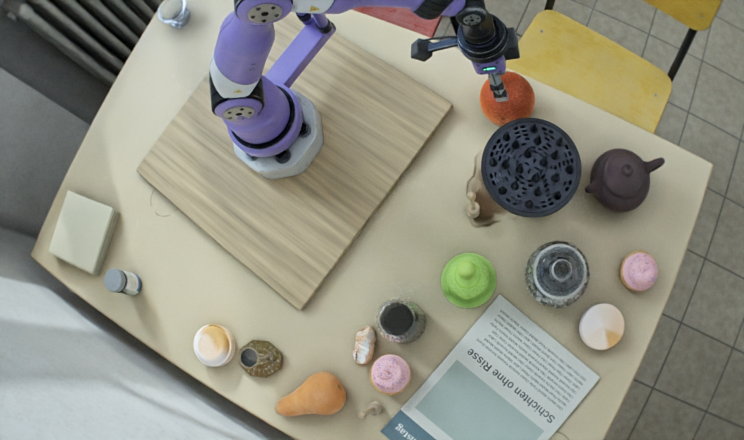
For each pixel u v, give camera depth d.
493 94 0.880
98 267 1.054
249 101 0.811
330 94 1.042
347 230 0.983
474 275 0.866
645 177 0.857
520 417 0.879
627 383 0.862
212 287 1.017
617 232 0.919
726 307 1.524
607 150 0.951
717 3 0.983
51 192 1.521
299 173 1.015
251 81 0.763
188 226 1.051
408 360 0.934
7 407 0.545
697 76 1.689
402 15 1.399
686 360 1.516
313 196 1.006
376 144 1.007
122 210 1.083
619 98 1.264
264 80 0.892
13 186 1.368
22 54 1.431
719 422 1.450
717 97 1.662
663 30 1.742
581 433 0.858
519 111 0.923
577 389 0.873
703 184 0.907
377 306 0.962
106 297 1.051
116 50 1.671
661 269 0.892
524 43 1.331
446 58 1.035
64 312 1.036
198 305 1.015
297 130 0.941
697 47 1.708
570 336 0.897
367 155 1.005
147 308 1.031
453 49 1.037
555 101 0.985
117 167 1.107
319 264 0.978
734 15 1.706
